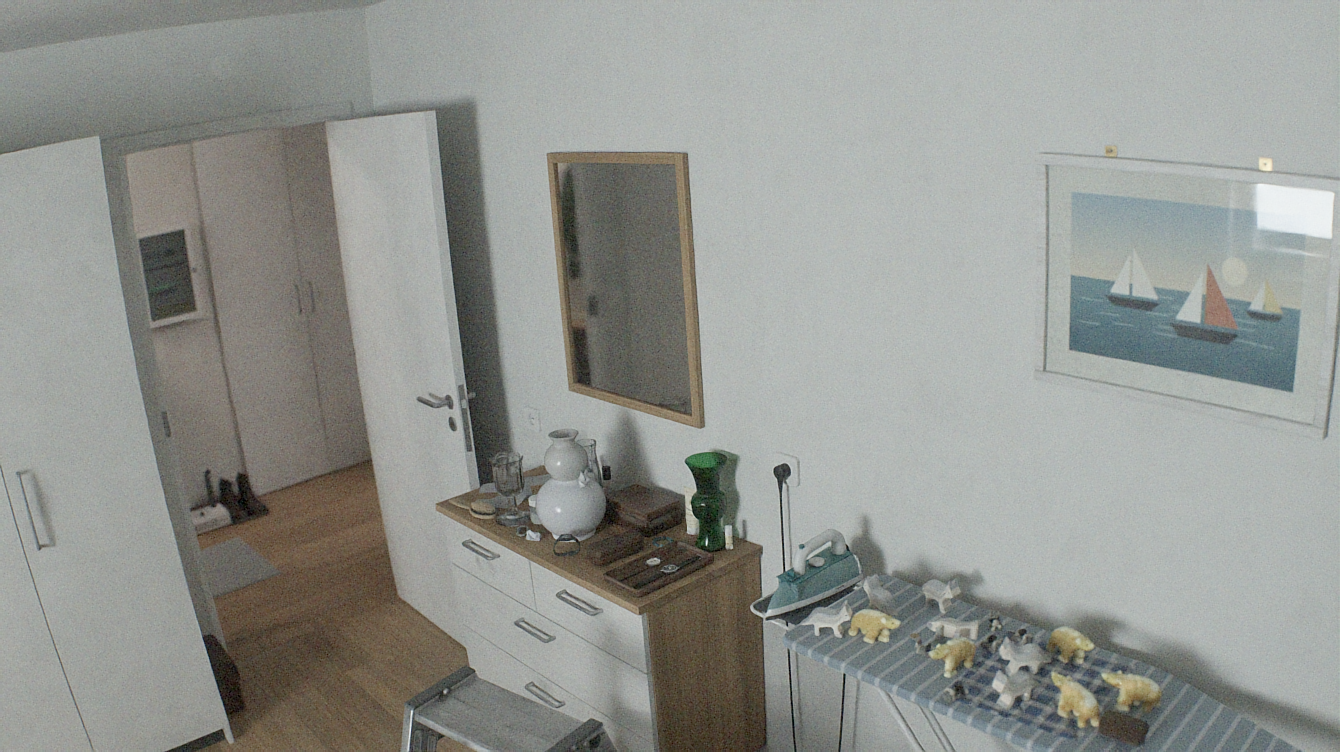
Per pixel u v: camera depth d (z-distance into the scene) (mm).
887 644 2128
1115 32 1704
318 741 3315
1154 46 1655
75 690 2850
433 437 3600
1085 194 1842
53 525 2742
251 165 5147
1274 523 1709
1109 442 1949
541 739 2091
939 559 2358
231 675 3442
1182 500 1851
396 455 3916
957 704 1892
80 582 2826
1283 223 1559
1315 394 1588
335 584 4470
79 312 2702
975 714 1854
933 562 2374
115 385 2820
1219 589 1826
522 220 3261
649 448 3073
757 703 2950
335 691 3623
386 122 3306
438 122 3500
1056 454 2051
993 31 1894
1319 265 1528
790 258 2466
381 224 3516
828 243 2366
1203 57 1592
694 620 2691
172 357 5063
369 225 3598
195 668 3143
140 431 2901
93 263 2705
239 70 3427
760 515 2785
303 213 5416
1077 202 1859
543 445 3510
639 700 2671
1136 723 1672
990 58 1918
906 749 2590
